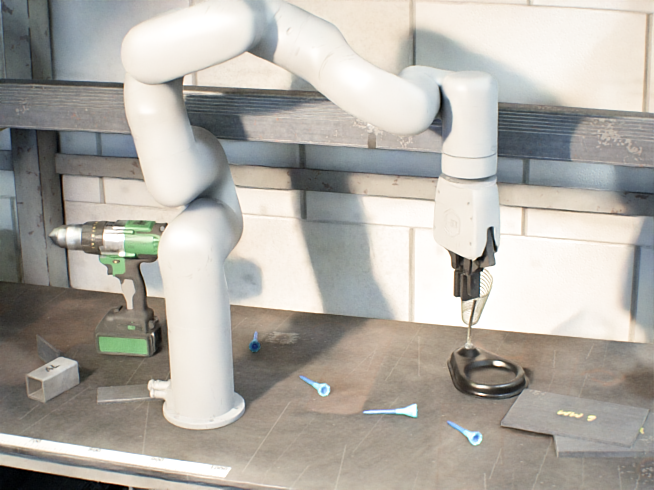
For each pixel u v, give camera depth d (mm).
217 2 1718
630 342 2242
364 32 2299
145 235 2147
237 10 1712
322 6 2304
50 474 2569
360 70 1718
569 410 1979
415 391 2087
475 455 1890
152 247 2146
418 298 2438
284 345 2259
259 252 2495
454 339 2271
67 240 2177
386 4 2272
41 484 2532
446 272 2406
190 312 1929
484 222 1786
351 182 2369
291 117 2009
